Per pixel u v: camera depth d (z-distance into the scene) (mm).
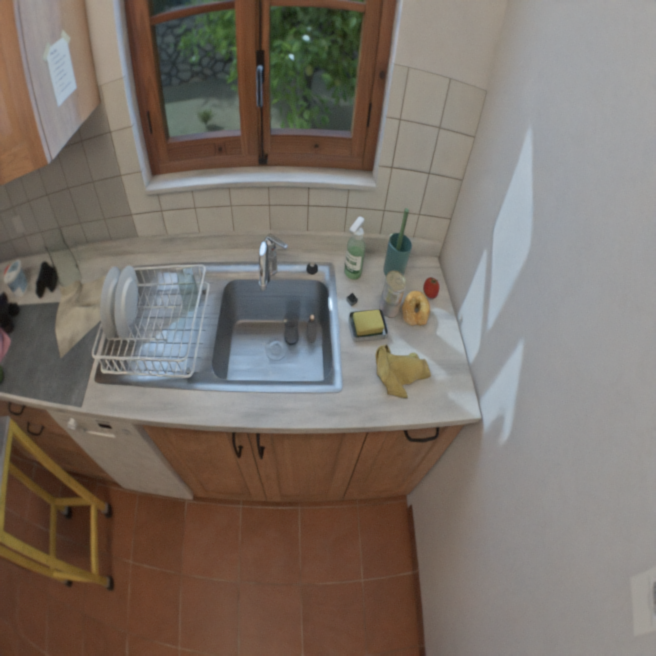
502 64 732
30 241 1042
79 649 987
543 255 666
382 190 1114
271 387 942
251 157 1072
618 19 274
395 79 845
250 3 705
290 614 1339
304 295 1214
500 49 725
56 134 569
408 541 1561
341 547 1532
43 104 484
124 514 1457
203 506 1563
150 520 1473
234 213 1142
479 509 938
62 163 859
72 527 1334
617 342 428
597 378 483
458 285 1157
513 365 806
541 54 552
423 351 1054
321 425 899
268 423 888
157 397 888
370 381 982
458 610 978
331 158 1098
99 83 719
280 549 1502
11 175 533
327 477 1308
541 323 683
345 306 1122
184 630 1217
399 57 798
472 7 666
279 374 1171
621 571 334
